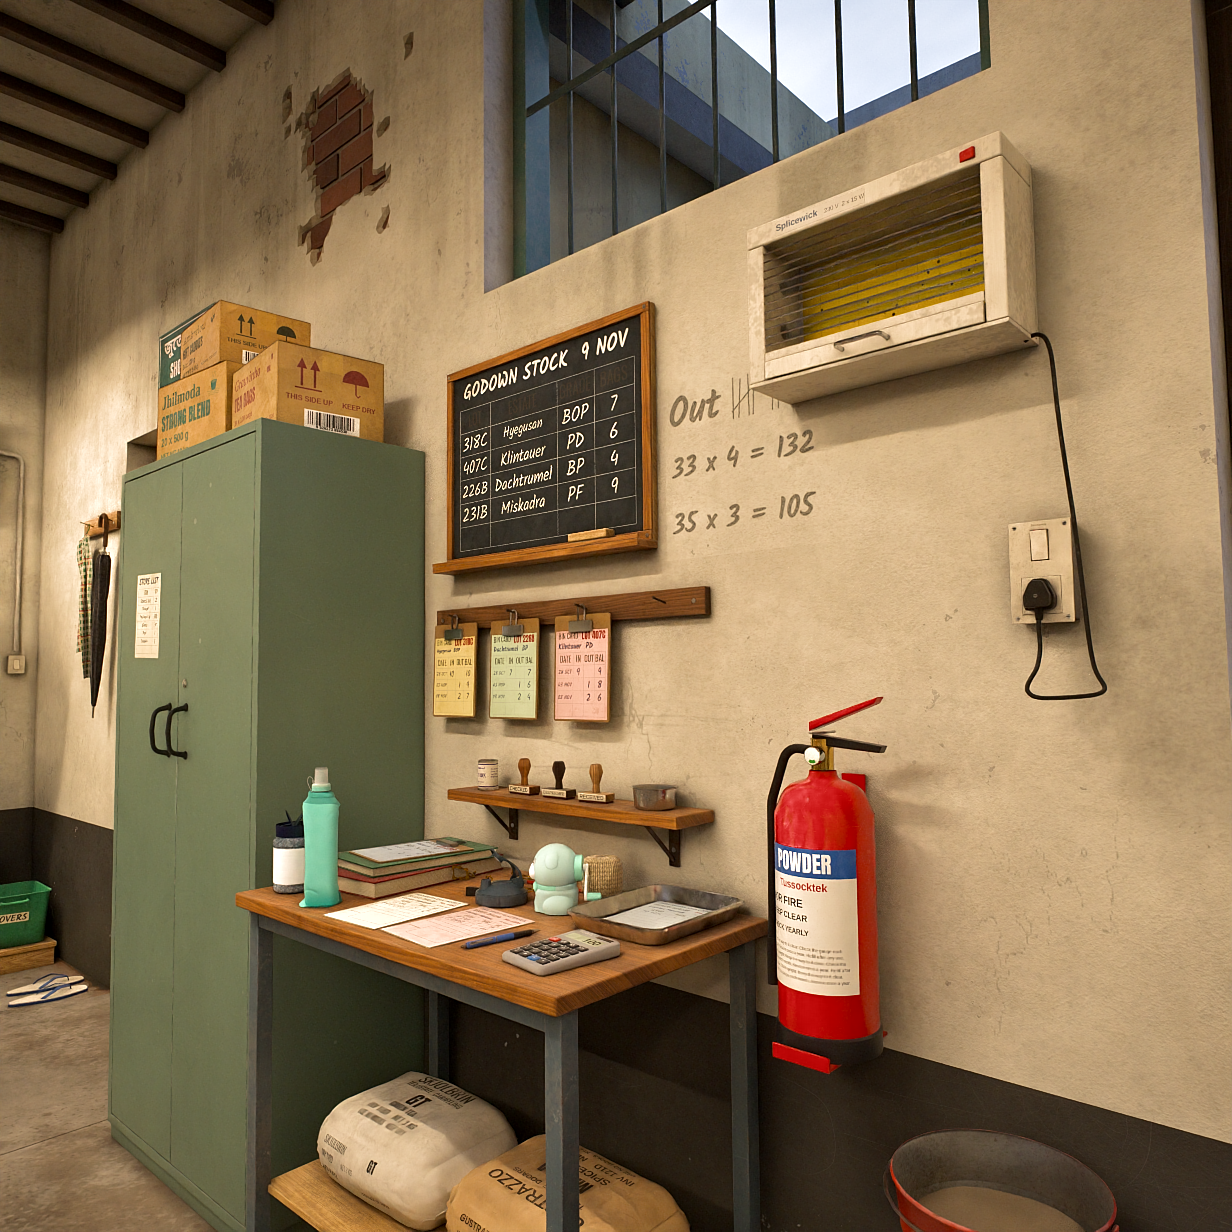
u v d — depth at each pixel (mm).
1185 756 1135
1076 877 1213
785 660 1527
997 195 1198
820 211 1376
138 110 3407
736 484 1609
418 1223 1556
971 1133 1238
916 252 1389
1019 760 1268
